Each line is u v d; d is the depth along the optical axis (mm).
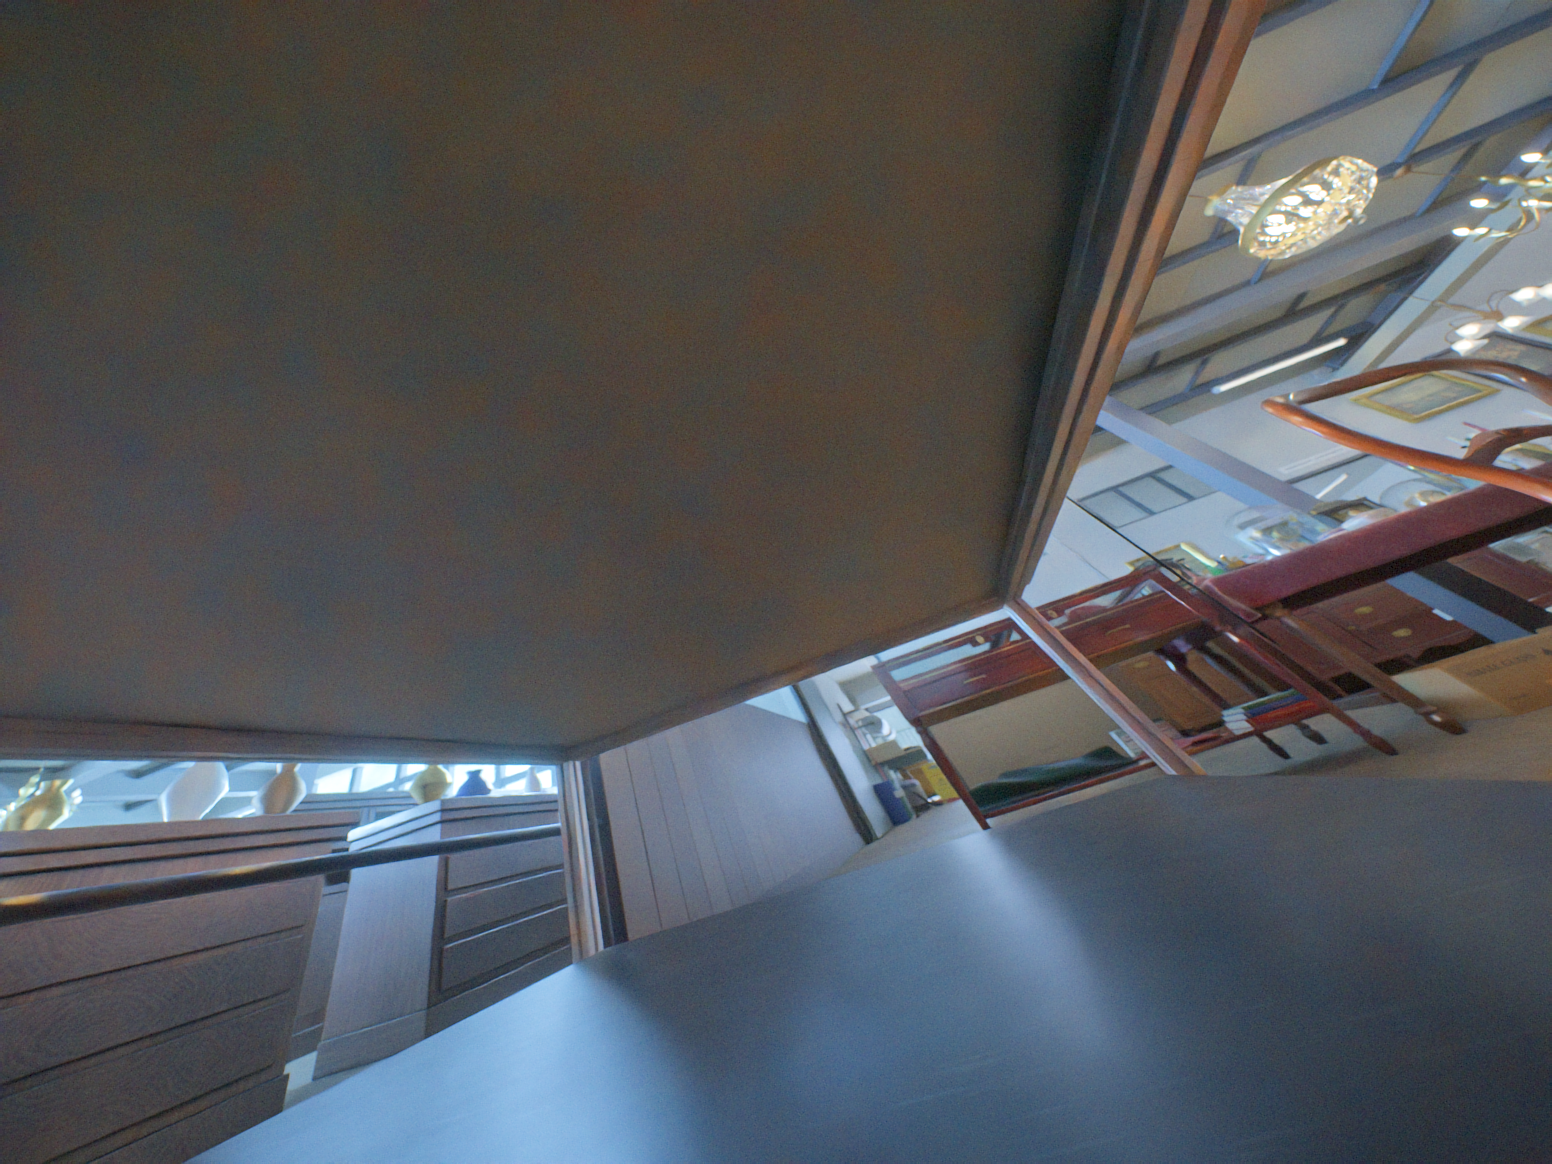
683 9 210
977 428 534
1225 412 4878
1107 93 283
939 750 1634
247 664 530
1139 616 1676
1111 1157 138
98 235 219
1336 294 3903
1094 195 327
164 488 330
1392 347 4159
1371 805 353
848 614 936
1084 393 485
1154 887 331
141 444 302
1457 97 2696
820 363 396
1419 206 3328
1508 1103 117
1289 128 2514
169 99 192
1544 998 143
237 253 238
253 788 5920
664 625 744
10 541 332
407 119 215
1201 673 3211
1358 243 3423
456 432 356
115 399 277
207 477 332
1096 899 344
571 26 205
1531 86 2768
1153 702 3222
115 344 255
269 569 420
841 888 745
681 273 305
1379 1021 155
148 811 5909
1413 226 3355
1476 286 4933
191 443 310
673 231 283
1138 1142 140
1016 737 3746
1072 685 3839
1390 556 1525
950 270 356
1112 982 229
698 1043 319
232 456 325
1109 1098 159
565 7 201
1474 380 4271
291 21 185
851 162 278
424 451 363
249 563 408
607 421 386
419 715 777
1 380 255
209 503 350
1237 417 4801
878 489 584
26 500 311
